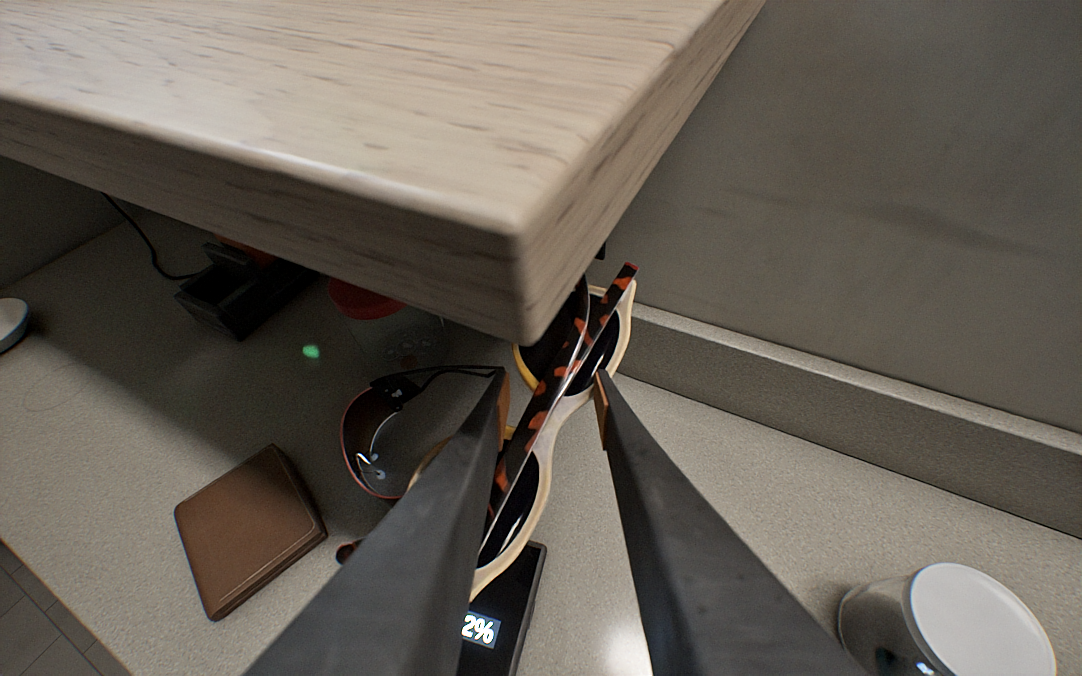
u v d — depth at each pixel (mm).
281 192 78
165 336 529
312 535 346
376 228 72
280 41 118
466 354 479
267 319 533
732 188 279
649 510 79
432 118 79
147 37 130
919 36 193
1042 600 301
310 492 387
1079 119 188
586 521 356
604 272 385
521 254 61
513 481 132
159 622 328
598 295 178
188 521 359
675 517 76
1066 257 225
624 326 172
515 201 59
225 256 502
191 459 417
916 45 196
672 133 118
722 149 265
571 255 78
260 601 333
